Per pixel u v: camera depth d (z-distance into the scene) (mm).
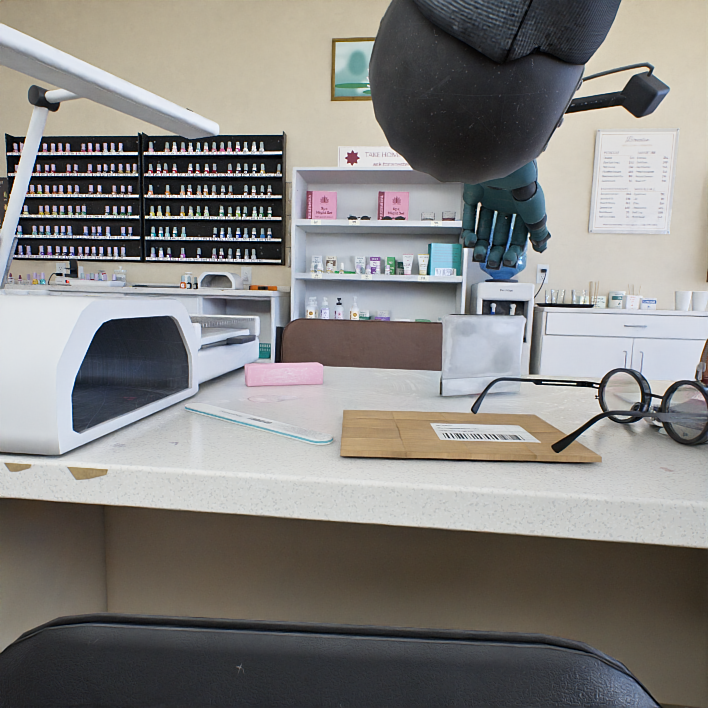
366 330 1249
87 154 3234
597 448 384
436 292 3157
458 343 555
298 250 2987
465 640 218
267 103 3150
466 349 560
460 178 204
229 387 597
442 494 298
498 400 561
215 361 618
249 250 3264
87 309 349
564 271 3078
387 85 185
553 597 646
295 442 379
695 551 621
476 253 538
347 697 200
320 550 673
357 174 2900
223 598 696
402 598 668
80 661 206
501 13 153
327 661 206
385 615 674
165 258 3259
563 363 2755
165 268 3344
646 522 287
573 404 550
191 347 523
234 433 399
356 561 669
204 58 3159
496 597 654
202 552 692
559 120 184
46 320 338
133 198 3265
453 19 159
